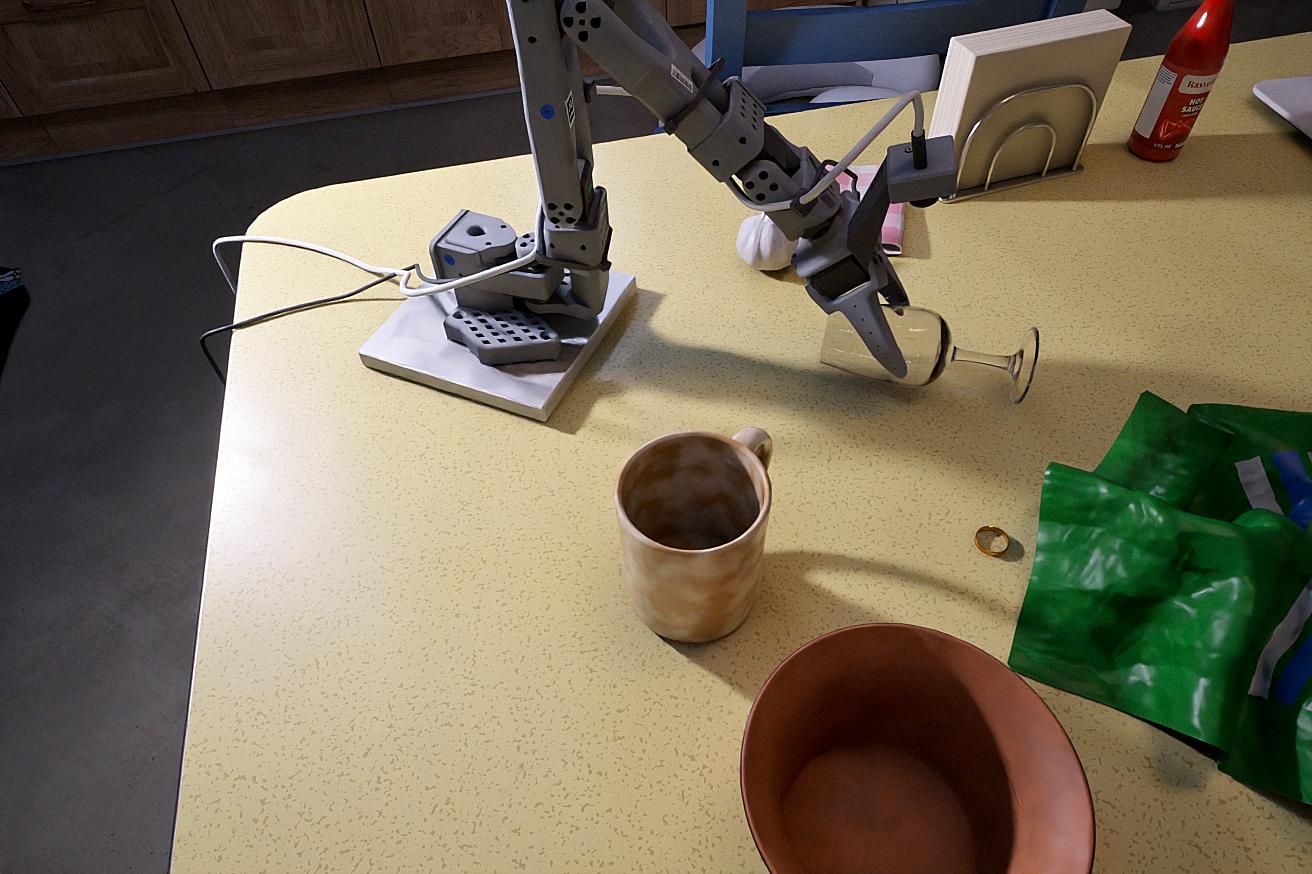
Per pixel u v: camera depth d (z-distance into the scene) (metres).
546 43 0.439
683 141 0.474
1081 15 0.691
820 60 0.890
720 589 0.422
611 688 0.451
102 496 1.504
